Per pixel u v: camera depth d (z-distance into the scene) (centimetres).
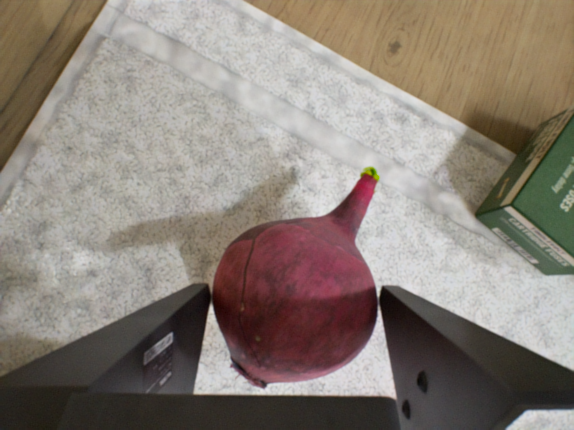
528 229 20.1
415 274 21.9
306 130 22.6
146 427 5.8
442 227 22.6
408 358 12.4
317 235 15.6
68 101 21.3
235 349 15.3
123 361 8.0
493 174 23.5
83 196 20.5
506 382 6.9
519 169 21.7
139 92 21.8
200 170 21.5
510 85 25.1
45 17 21.1
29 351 19.0
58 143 20.8
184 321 12.5
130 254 20.3
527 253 22.0
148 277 20.2
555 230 19.6
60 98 21.2
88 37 22.0
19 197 20.2
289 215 21.6
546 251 20.6
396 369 13.8
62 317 19.4
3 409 6.4
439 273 22.1
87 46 21.9
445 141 23.5
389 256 21.9
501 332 21.9
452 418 9.0
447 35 25.2
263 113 22.5
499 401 7.0
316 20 24.3
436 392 10.0
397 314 13.7
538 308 22.4
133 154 21.2
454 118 24.3
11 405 6.4
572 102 25.4
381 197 22.4
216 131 22.0
